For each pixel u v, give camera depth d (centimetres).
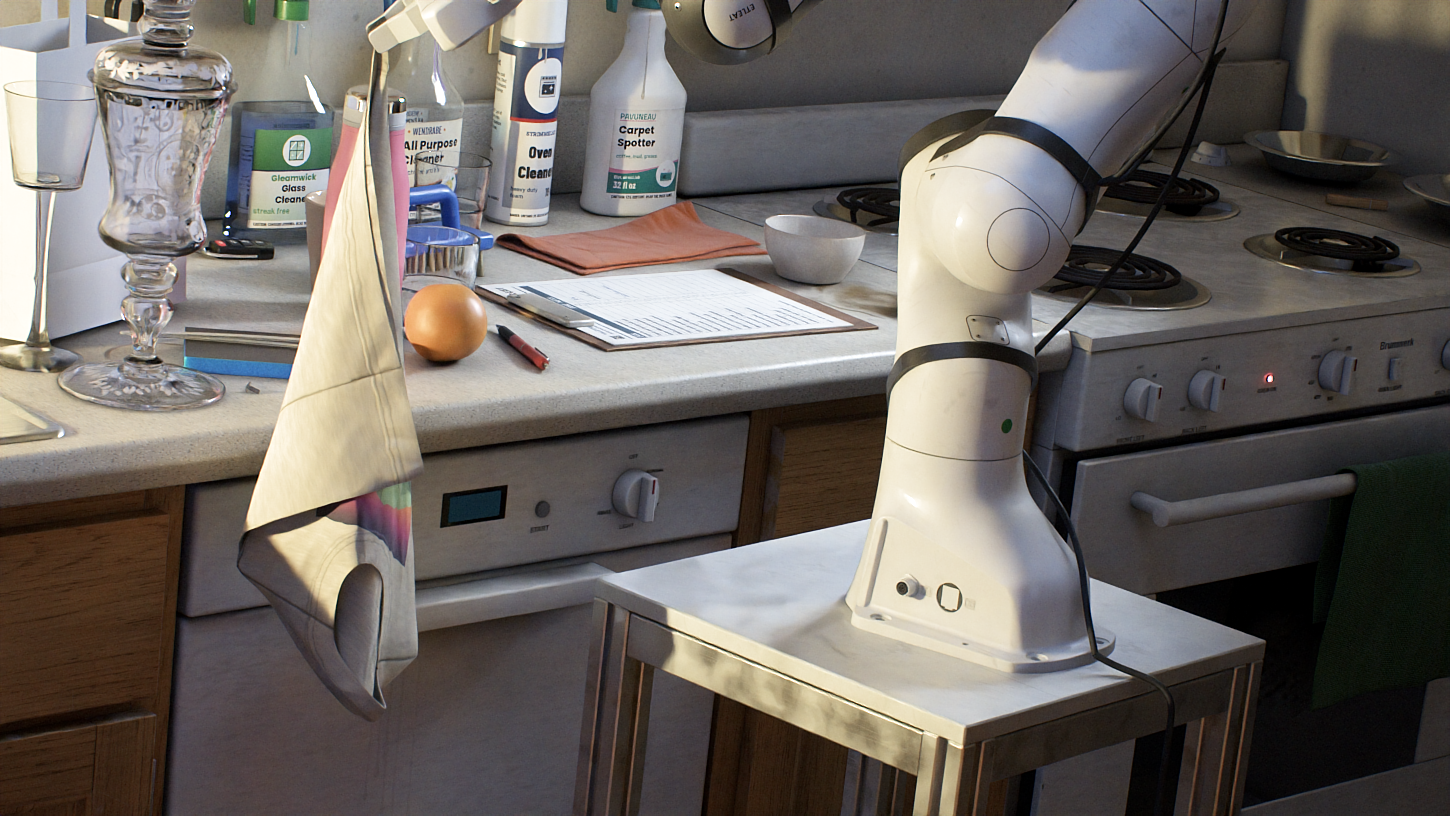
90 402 295.9
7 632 283.9
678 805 341.1
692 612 293.8
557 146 389.8
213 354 308.9
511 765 325.6
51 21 322.4
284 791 308.9
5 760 286.8
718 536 335.7
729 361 330.7
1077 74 286.1
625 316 341.0
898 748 279.8
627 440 324.0
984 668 288.2
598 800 302.5
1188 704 296.9
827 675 283.6
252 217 353.1
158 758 299.4
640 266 363.4
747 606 296.8
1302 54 466.4
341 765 312.4
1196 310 371.1
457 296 317.3
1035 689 284.6
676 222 380.1
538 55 370.4
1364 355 384.8
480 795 324.0
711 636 291.6
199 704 300.5
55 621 286.7
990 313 294.6
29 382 299.6
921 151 295.2
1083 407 356.8
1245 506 365.7
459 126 366.7
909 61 424.6
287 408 285.1
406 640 296.3
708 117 396.8
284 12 350.9
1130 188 420.0
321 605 286.3
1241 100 463.1
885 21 420.4
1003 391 291.9
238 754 304.6
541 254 362.5
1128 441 362.5
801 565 308.9
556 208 385.0
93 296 315.4
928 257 294.7
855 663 286.0
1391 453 390.4
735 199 399.2
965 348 291.2
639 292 350.8
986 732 276.9
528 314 338.4
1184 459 367.3
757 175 402.6
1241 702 303.4
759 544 313.4
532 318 337.8
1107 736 289.4
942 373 291.1
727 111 401.3
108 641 290.6
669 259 365.8
